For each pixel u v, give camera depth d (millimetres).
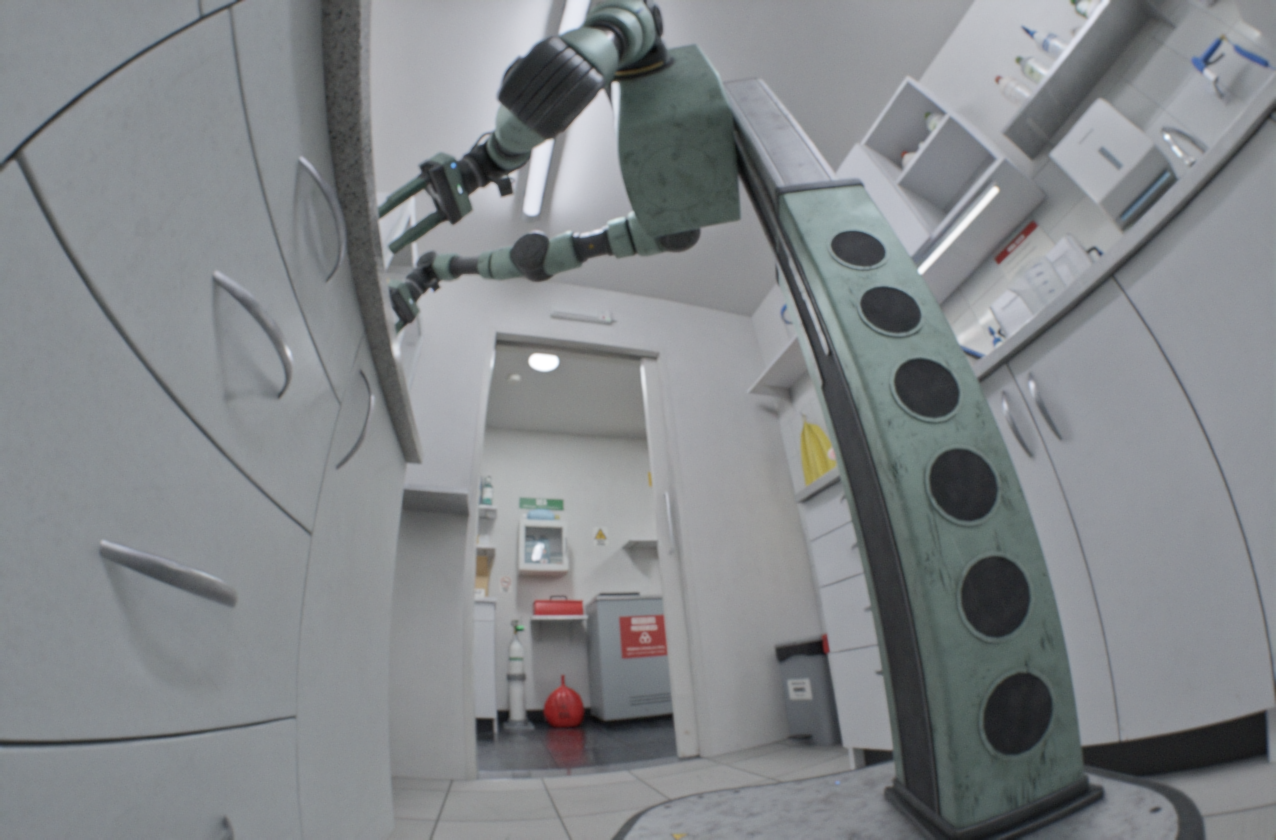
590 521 3807
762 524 2195
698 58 601
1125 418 510
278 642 312
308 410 395
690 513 2099
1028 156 1039
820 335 440
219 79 141
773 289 2698
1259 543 260
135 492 146
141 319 141
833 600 1210
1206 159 285
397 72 1320
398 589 1527
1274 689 177
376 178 1739
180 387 185
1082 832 131
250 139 199
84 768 65
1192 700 303
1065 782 176
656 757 1662
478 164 615
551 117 395
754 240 2367
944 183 1334
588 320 2450
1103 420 552
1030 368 703
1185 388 402
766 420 2536
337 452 492
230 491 251
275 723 276
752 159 591
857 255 413
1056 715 201
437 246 2177
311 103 258
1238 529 298
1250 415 291
